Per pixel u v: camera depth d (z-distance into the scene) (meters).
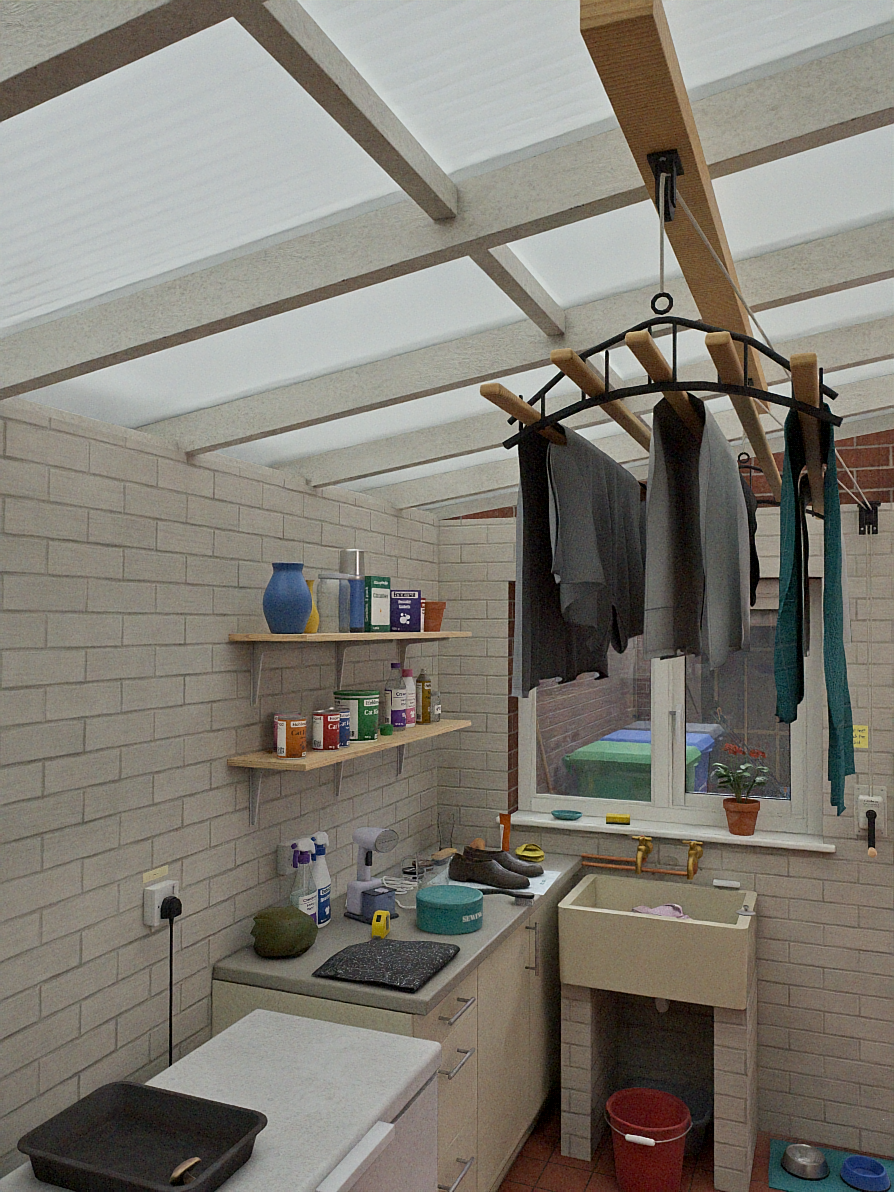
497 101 1.237
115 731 2.124
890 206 1.712
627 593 1.493
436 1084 2.088
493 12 1.069
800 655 1.309
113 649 2.119
